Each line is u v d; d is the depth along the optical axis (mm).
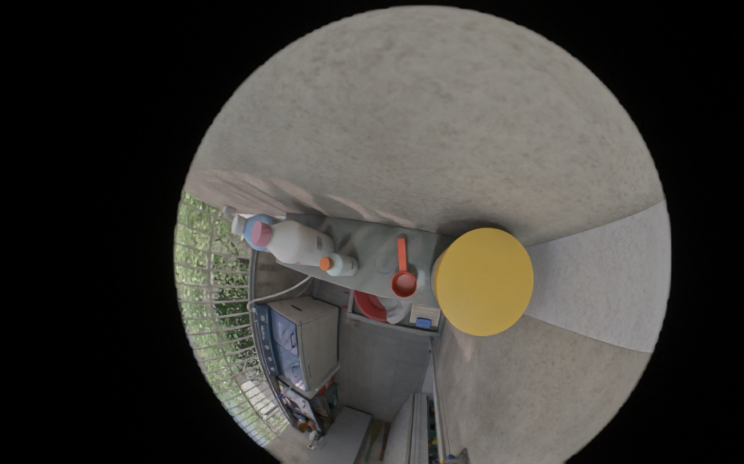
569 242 160
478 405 255
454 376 505
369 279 323
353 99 51
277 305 926
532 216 154
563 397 71
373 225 334
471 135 74
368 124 74
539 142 58
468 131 72
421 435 766
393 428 1146
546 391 108
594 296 98
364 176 146
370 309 974
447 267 175
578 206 94
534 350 180
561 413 52
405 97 53
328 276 323
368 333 1601
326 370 1189
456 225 259
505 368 236
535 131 52
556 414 59
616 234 69
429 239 331
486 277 172
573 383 71
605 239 89
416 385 1530
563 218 128
